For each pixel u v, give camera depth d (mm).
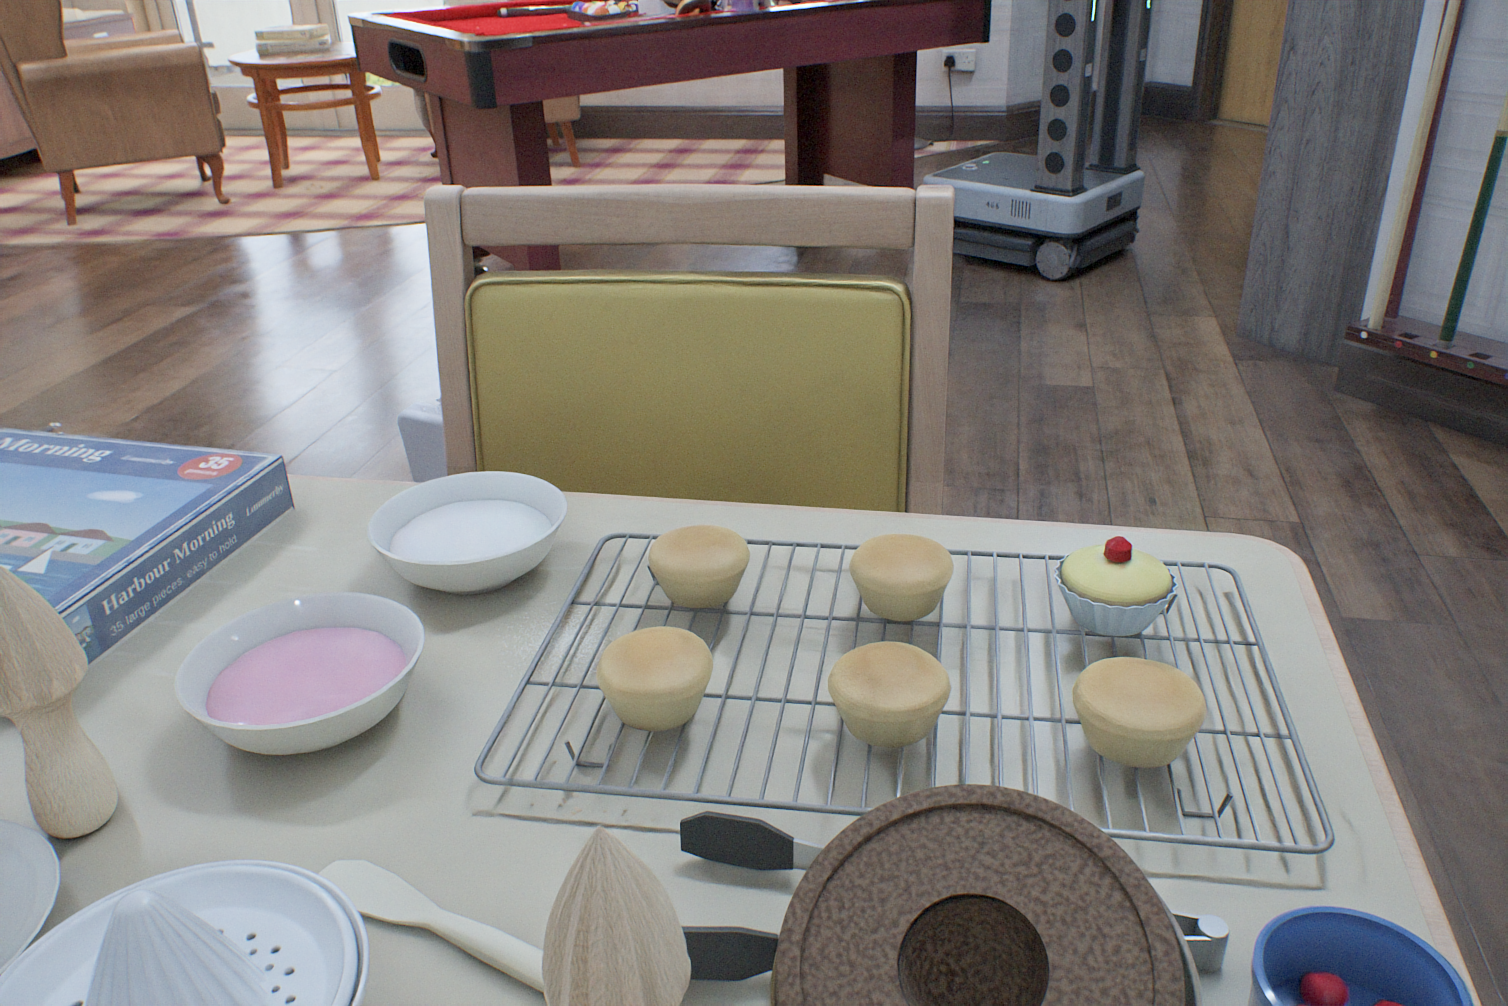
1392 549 2251
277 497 884
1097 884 451
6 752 658
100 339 3560
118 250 4446
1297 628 722
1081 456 2645
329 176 5436
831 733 649
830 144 4491
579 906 373
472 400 1067
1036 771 590
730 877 558
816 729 652
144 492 837
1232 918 527
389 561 761
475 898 552
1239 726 643
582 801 607
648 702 608
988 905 462
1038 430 2773
